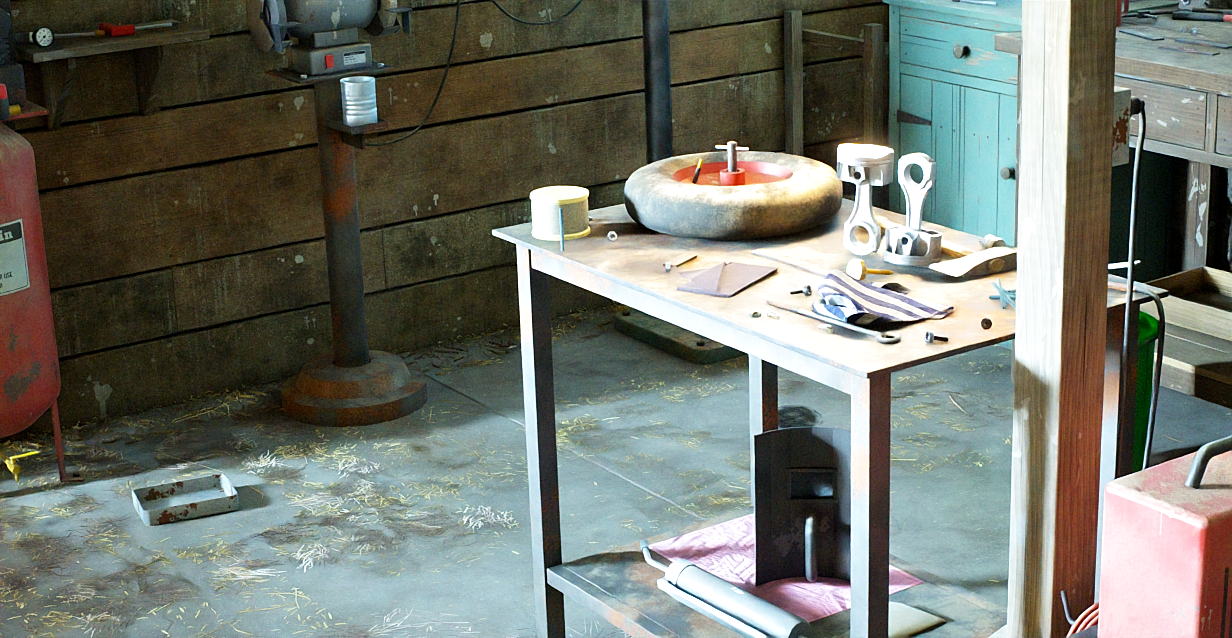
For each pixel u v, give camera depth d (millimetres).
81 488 4778
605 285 3328
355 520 4534
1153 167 5499
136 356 5224
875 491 2844
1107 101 2693
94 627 4048
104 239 5100
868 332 2892
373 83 4912
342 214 5106
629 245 3407
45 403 4703
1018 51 4929
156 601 4157
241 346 5385
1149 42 4817
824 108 6304
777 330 2933
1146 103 4679
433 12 5474
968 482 4618
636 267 3277
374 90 4921
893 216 3528
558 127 5778
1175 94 4600
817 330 2926
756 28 6090
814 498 3560
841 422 5023
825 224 3493
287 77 4949
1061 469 2811
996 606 3466
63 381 5128
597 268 3280
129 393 5237
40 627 4055
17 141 4577
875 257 3283
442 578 4223
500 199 5726
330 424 5124
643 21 5567
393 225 5570
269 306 5403
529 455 3649
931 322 2943
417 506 4603
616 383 5366
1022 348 2817
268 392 5383
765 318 2990
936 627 3398
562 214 3371
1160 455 4728
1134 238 2839
